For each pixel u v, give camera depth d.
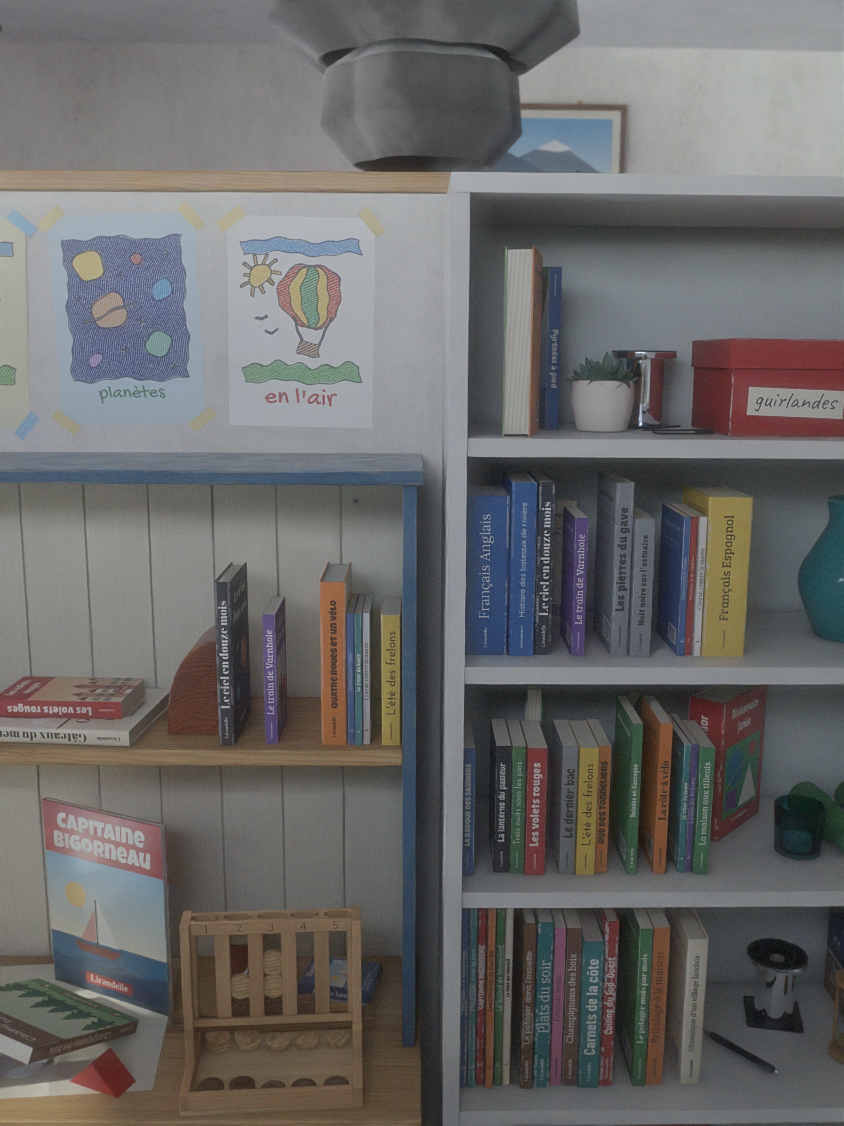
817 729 1.699
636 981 1.501
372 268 1.574
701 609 1.396
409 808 1.460
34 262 1.566
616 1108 1.478
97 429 1.613
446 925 1.413
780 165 5.519
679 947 1.537
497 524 1.377
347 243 1.567
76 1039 1.416
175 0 4.711
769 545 1.642
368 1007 1.477
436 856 1.749
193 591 1.641
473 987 1.490
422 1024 1.806
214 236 1.563
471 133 2.508
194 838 1.716
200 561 1.632
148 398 1.604
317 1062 1.483
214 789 1.701
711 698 1.555
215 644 1.475
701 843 1.454
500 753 1.433
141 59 5.379
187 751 1.444
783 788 1.717
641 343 1.583
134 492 1.611
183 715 1.493
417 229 1.566
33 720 1.488
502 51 2.917
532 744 1.437
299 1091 1.390
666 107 5.458
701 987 1.500
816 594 1.466
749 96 5.454
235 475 1.360
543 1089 1.516
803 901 1.419
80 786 1.697
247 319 1.585
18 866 1.721
